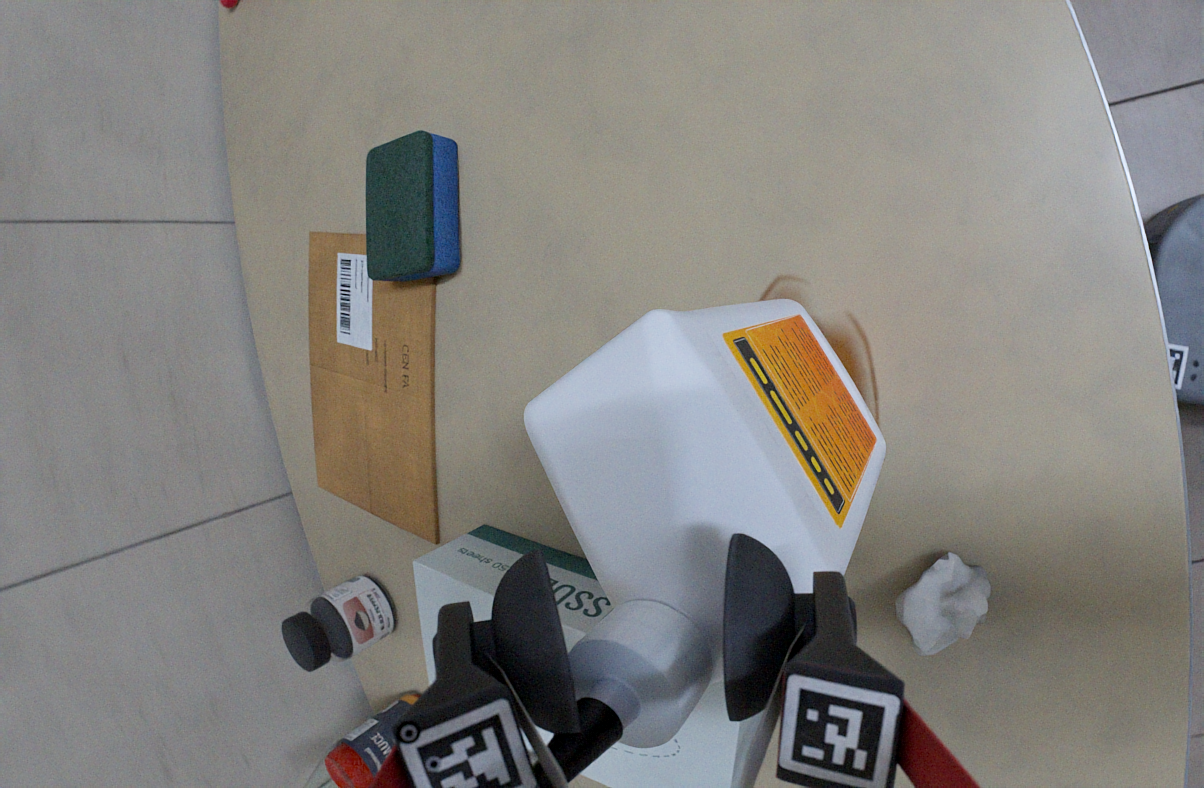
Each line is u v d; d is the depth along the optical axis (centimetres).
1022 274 25.9
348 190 44.0
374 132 42.0
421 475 43.3
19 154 34.4
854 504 20.2
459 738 7.7
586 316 35.8
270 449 53.8
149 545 40.4
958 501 28.3
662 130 32.3
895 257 28.3
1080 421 25.5
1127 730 25.3
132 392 42.0
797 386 22.0
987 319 26.8
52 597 31.9
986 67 25.2
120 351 41.5
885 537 30.1
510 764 8.1
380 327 43.2
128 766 32.6
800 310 28.7
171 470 43.9
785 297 30.7
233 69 51.2
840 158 28.7
